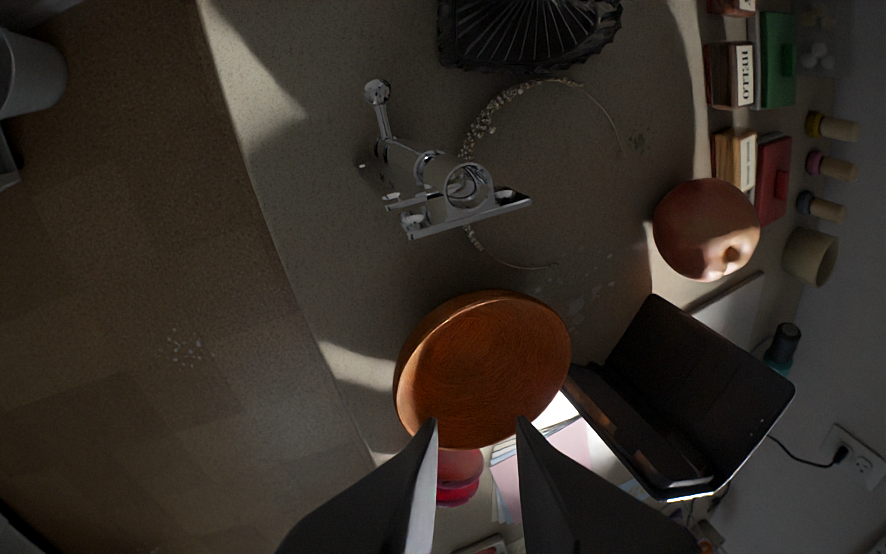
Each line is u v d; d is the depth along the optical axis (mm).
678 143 282
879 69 270
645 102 258
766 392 222
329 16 183
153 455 1248
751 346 455
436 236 253
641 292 334
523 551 479
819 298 445
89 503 1242
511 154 245
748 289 383
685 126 277
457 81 217
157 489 1313
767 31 241
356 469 1557
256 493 1462
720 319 384
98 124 813
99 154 843
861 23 266
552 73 231
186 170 942
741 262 253
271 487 1470
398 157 151
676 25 239
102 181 872
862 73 292
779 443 482
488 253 265
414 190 138
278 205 216
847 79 313
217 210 1011
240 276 1105
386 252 248
